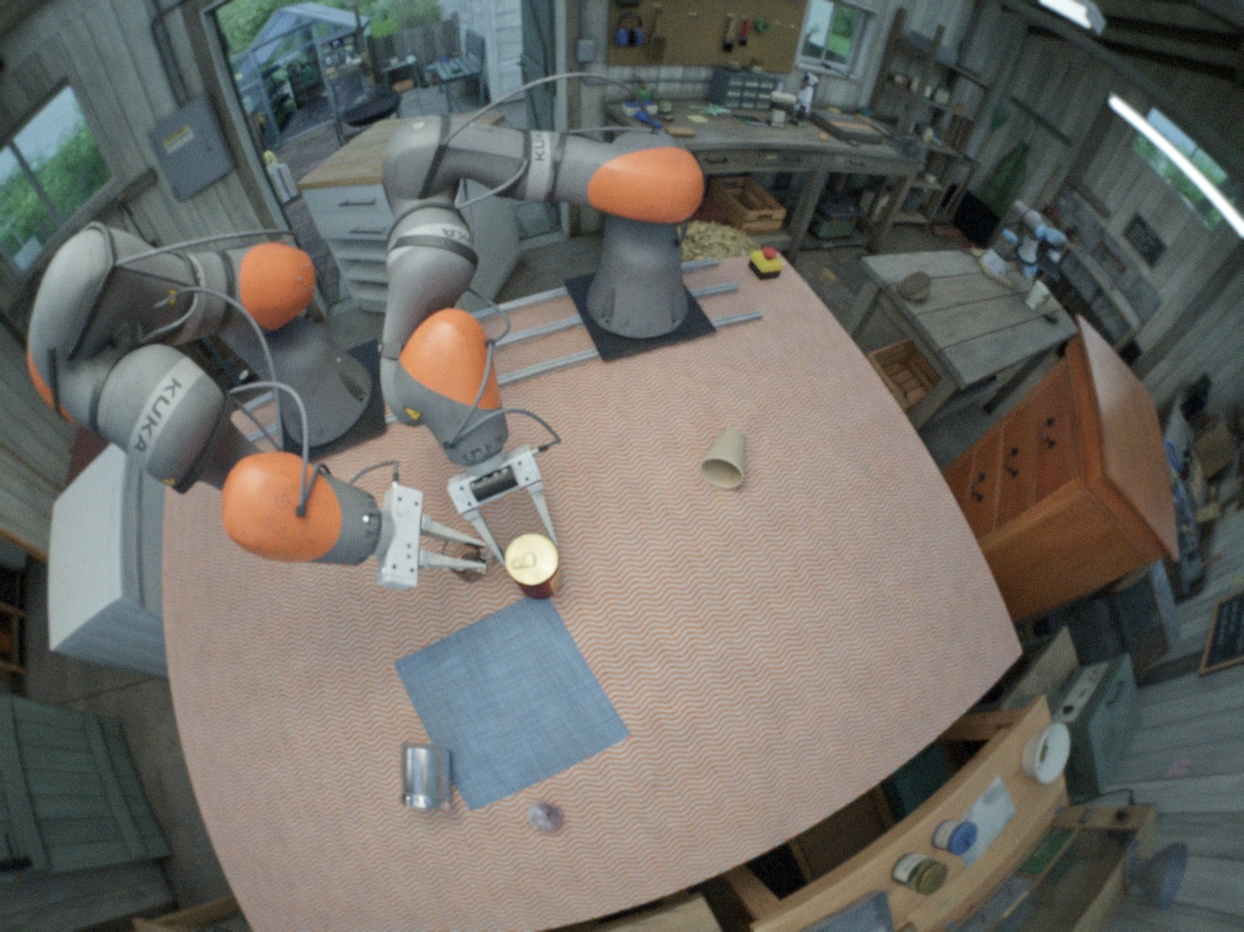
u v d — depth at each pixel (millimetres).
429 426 599
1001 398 2025
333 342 824
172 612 702
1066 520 695
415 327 624
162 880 714
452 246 573
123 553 762
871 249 2702
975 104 2110
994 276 1431
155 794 995
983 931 372
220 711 628
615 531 858
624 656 760
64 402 223
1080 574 744
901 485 925
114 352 269
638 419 965
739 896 727
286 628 731
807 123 1845
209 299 438
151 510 996
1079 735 648
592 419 961
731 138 1659
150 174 900
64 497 778
